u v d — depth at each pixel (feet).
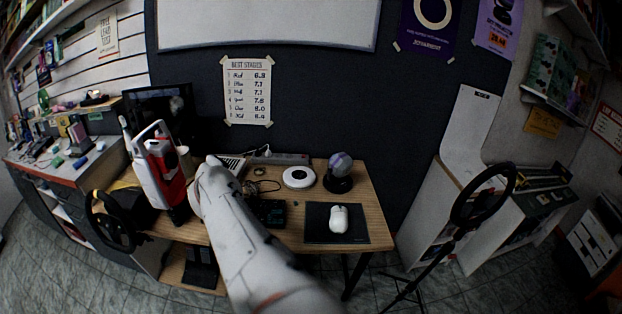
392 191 3.946
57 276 1.627
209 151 3.161
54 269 1.687
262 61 2.457
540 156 3.874
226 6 1.968
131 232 1.366
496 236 3.204
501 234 3.077
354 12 2.156
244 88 2.637
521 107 3.006
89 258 2.644
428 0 2.050
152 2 1.713
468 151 3.454
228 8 1.987
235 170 2.625
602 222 2.035
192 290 3.156
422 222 3.730
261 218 2.124
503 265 3.955
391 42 2.419
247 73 2.525
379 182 3.781
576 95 2.117
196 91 2.583
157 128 1.585
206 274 3.445
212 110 2.777
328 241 2.043
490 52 2.429
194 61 2.338
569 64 1.808
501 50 2.378
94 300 1.924
